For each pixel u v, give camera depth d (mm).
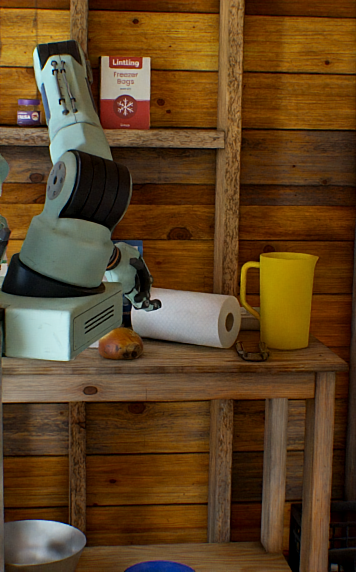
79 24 2709
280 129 2976
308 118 2971
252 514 3127
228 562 2825
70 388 2306
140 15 2871
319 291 3051
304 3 2922
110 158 1837
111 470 3054
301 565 2500
